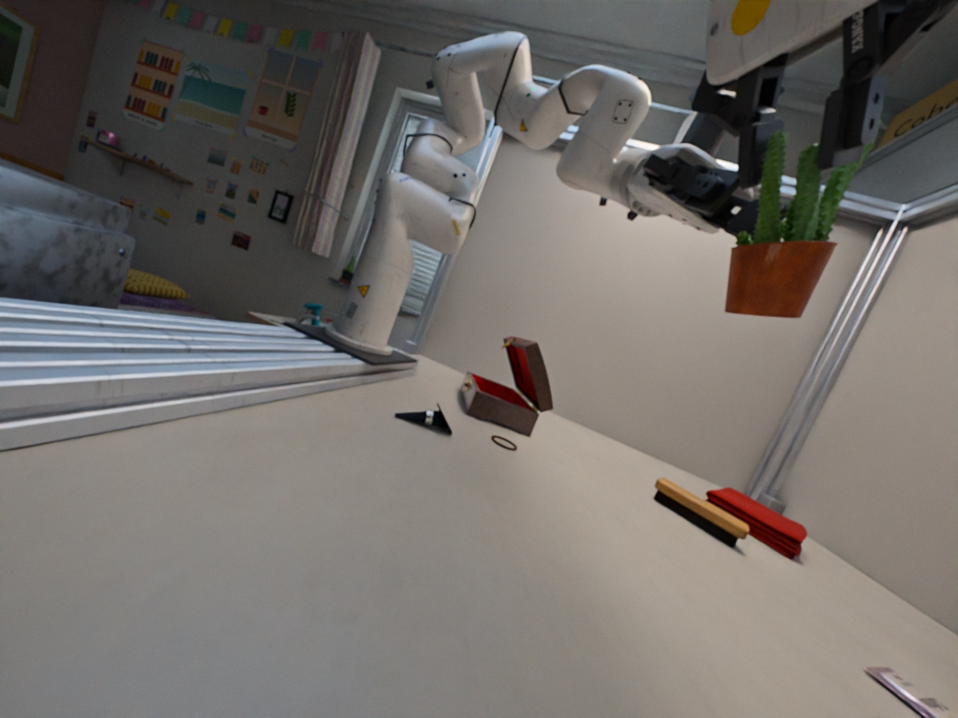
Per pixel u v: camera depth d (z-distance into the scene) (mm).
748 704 180
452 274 995
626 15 1310
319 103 1837
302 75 1857
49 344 188
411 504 237
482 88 1631
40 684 89
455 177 550
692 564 324
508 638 161
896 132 1135
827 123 169
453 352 996
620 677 164
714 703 171
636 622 209
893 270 713
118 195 2185
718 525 426
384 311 515
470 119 613
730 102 210
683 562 321
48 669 93
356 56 1558
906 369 613
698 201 256
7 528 122
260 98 1922
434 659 137
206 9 1999
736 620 257
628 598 230
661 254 859
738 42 188
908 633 371
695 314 841
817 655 254
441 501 257
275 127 1902
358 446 290
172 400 219
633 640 192
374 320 510
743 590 313
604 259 892
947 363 557
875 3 145
